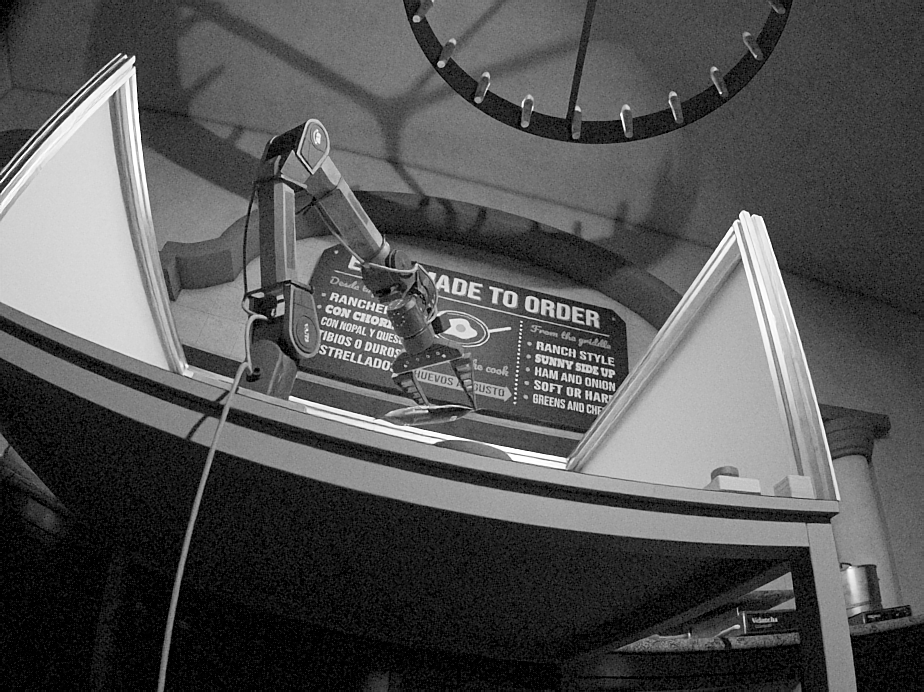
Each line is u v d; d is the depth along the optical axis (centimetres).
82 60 258.6
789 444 79.9
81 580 100.1
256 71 292.7
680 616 91.7
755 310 106.2
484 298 307.9
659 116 220.0
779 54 298.8
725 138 340.7
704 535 62.9
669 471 122.3
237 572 104.6
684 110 215.1
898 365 397.9
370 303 278.6
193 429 48.1
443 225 324.5
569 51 300.0
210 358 226.1
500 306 308.2
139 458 63.0
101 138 80.3
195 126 305.3
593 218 379.0
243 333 245.0
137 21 250.7
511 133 337.4
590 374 299.6
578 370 298.6
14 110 243.3
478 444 67.4
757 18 283.6
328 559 85.8
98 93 70.2
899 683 169.2
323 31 280.2
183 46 271.1
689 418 120.3
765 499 68.0
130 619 101.9
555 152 347.8
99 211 86.8
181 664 102.1
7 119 235.9
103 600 91.0
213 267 245.5
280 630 122.7
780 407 84.6
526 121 207.8
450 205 319.6
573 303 328.5
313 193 80.8
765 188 367.4
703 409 115.6
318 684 116.8
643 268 363.4
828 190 367.4
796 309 394.1
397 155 345.0
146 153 275.2
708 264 120.5
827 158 349.0
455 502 55.4
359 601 108.8
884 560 260.9
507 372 282.2
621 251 366.8
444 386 264.1
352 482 52.4
